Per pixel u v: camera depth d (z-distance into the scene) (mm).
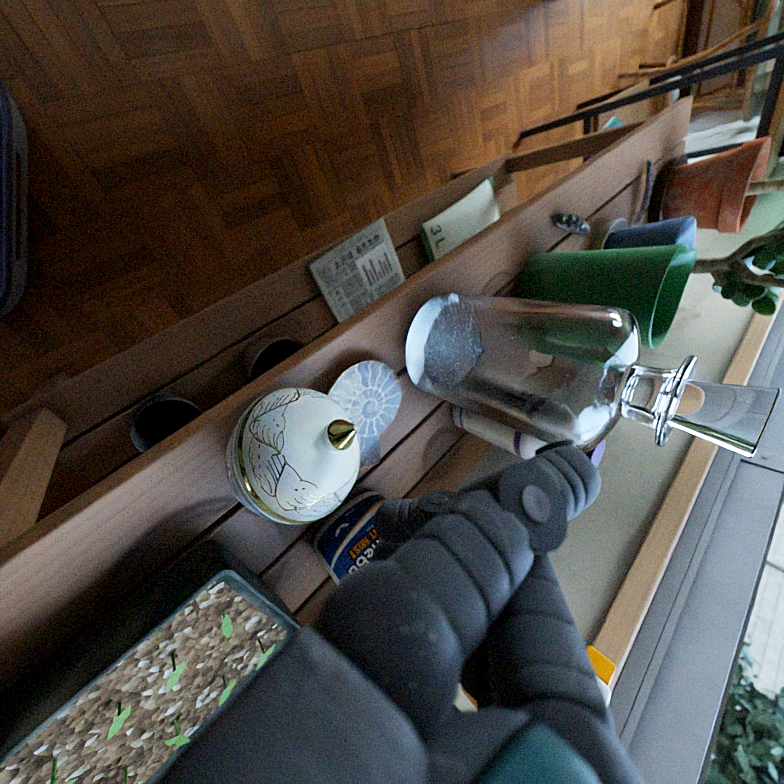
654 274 298
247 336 586
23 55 463
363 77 775
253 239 715
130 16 518
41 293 535
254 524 258
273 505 176
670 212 625
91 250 559
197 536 238
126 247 587
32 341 543
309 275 616
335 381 256
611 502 395
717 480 416
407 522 101
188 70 577
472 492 63
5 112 376
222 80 611
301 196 756
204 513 229
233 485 185
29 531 183
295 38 667
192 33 568
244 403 227
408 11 802
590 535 374
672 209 619
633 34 1504
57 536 180
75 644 196
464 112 996
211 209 652
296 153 725
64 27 480
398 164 897
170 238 623
